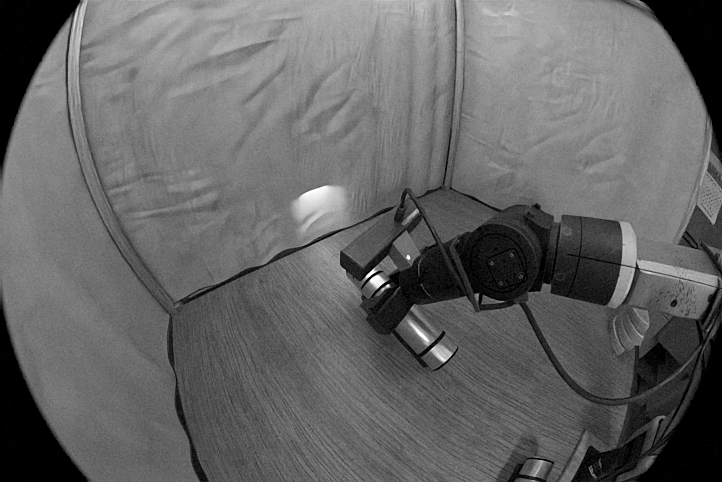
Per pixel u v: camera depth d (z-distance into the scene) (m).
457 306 0.398
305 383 0.285
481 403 0.235
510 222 0.113
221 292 0.431
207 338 0.330
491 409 0.222
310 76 0.351
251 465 0.155
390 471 0.167
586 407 0.146
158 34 0.115
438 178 0.813
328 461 0.181
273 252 0.523
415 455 0.185
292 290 0.445
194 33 0.163
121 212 0.227
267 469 0.156
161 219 0.302
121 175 0.204
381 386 0.282
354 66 0.382
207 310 0.385
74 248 0.099
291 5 0.228
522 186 0.588
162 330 0.299
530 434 0.162
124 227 0.241
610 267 0.061
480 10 0.349
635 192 0.234
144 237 0.284
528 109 0.455
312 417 0.238
